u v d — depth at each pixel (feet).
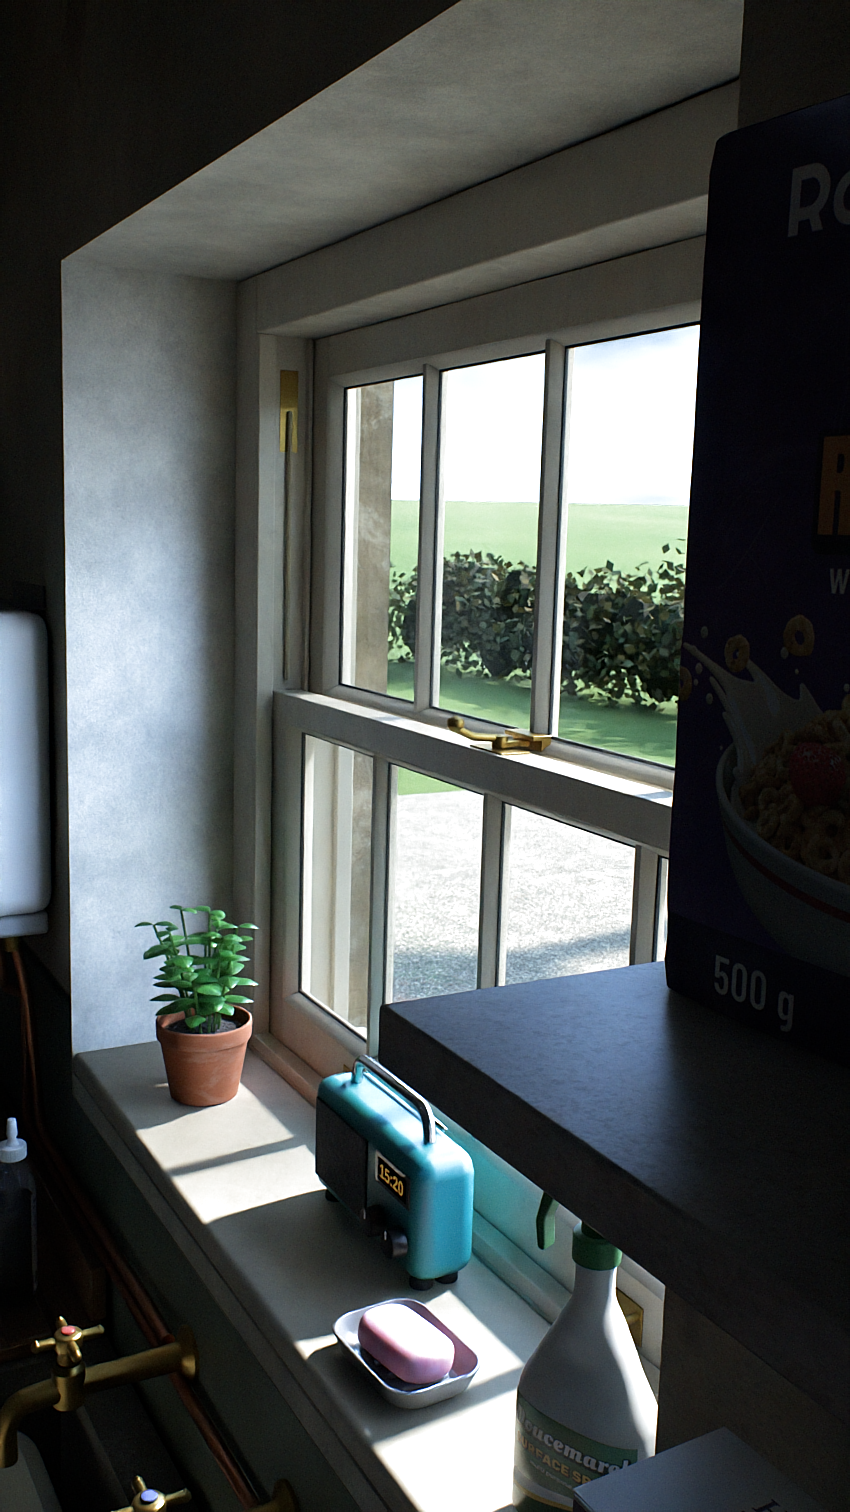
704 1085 1.325
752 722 1.453
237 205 4.331
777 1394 2.042
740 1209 1.080
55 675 5.743
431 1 2.721
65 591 5.522
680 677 1.547
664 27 2.732
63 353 5.374
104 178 4.747
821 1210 1.082
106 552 5.577
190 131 3.970
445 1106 1.402
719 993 1.522
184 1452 4.705
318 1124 4.539
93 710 5.653
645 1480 1.656
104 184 4.751
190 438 5.671
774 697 1.424
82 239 5.032
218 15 3.729
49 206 5.425
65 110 5.144
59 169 5.263
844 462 1.326
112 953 5.857
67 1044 5.900
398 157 3.727
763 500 1.420
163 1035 5.264
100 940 5.822
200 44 3.861
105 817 5.748
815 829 1.387
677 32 2.756
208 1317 4.397
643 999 1.568
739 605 1.459
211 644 5.854
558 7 2.644
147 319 5.510
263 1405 3.991
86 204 4.961
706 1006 1.543
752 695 1.451
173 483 5.666
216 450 5.732
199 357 5.636
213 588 5.820
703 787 1.525
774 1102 1.289
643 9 2.642
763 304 1.405
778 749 1.423
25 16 5.605
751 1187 1.117
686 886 1.558
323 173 3.915
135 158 4.432
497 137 3.515
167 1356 4.510
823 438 1.346
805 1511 1.610
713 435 1.479
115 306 5.442
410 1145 4.076
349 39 3.046
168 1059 5.302
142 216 4.521
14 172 5.917
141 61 4.327
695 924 1.549
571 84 3.089
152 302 5.509
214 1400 4.387
